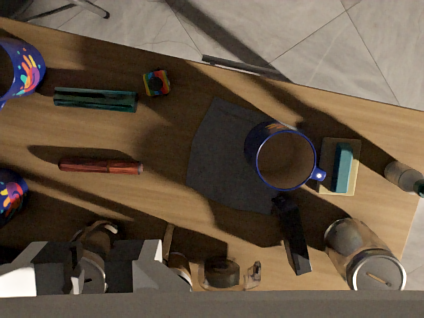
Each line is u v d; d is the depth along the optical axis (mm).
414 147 656
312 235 681
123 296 86
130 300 84
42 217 659
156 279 108
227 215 669
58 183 648
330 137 649
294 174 595
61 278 121
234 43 1344
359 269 549
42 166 642
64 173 646
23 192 630
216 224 671
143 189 655
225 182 654
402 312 81
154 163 647
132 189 655
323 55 1362
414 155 659
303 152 596
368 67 1375
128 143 640
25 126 629
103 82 620
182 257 656
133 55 613
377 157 658
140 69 618
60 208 657
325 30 1346
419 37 1361
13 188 607
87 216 661
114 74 618
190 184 655
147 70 618
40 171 644
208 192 653
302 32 1345
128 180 651
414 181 584
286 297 85
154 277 109
